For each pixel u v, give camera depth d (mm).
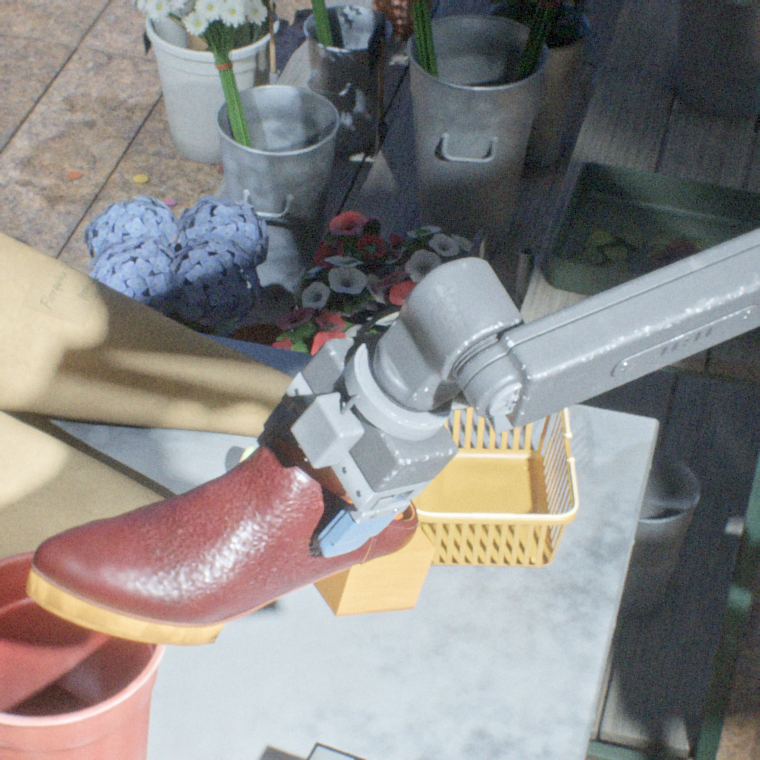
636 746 2471
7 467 1565
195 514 1247
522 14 2617
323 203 2779
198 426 1733
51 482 1572
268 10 3253
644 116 2335
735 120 2334
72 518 1567
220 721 1516
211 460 1739
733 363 1993
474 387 1123
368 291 2265
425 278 1141
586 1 3034
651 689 2520
